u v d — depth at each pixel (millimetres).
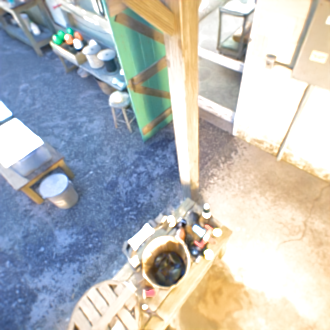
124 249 1796
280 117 2831
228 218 2857
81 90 4581
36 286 2680
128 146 3670
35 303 2590
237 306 2371
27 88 4763
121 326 1634
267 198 2952
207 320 2335
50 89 4683
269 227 2755
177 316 2377
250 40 2471
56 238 2955
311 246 2609
